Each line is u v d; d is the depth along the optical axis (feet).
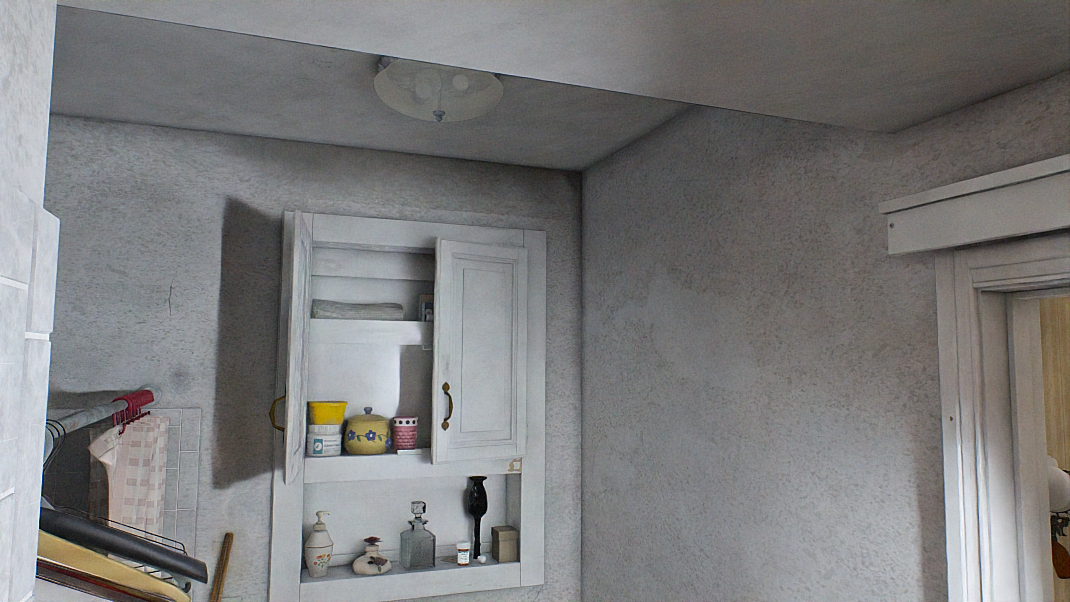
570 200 7.869
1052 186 2.862
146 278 6.356
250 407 6.574
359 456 6.822
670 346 6.066
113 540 3.015
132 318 6.294
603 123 6.329
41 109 1.440
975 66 3.060
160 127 6.488
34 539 1.390
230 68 5.202
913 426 3.769
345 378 7.301
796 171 4.686
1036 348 3.509
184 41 4.766
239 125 6.468
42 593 2.805
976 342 3.393
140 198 6.388
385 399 7.425
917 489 3.731
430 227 7.231
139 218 6.373
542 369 7.537
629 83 3.279
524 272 7.454
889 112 3.627
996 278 3.308
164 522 6.234
